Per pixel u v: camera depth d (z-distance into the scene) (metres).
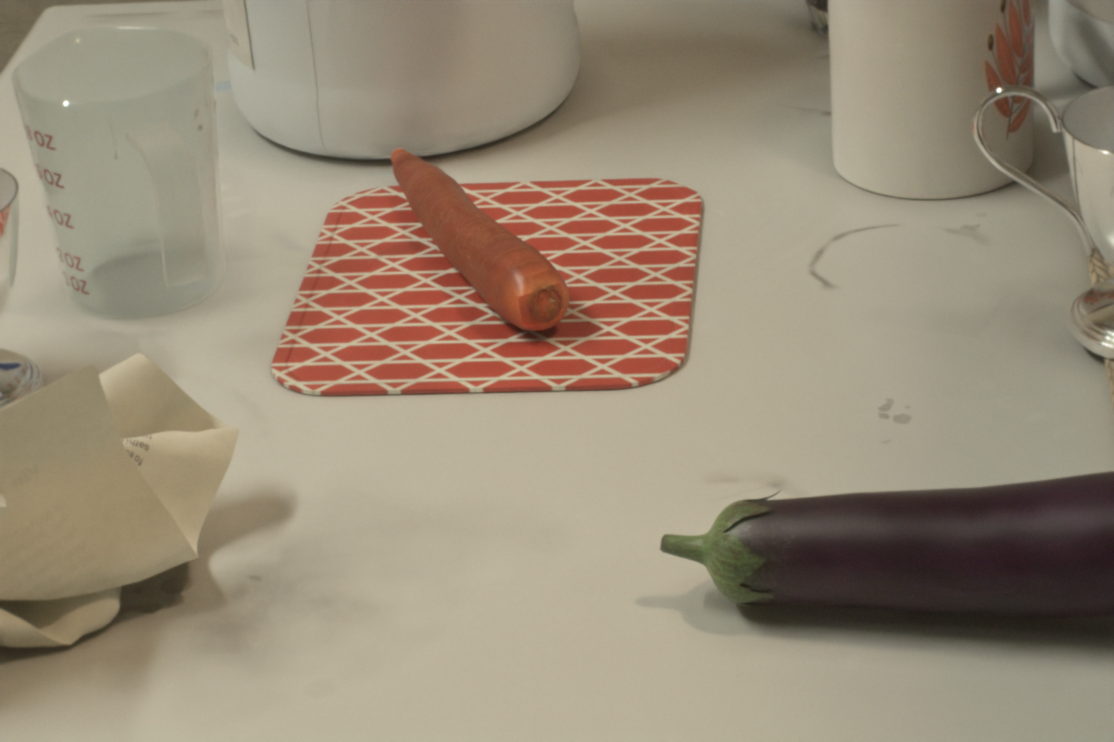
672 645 0.867
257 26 1.198
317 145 1.206
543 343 1.045
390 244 1.130
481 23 1.182
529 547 0.923
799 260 1.096
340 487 0.967
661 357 1.028
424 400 1.018
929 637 0.861
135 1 2.852
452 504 0.951
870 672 0.846
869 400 0.994
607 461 0.969
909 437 0.969
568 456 0.974
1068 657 0.846
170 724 0.849
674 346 1.035
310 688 0.861
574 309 1.068
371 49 1.177
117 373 0.938
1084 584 0.833
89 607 0.893
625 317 1.059
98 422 0.887
